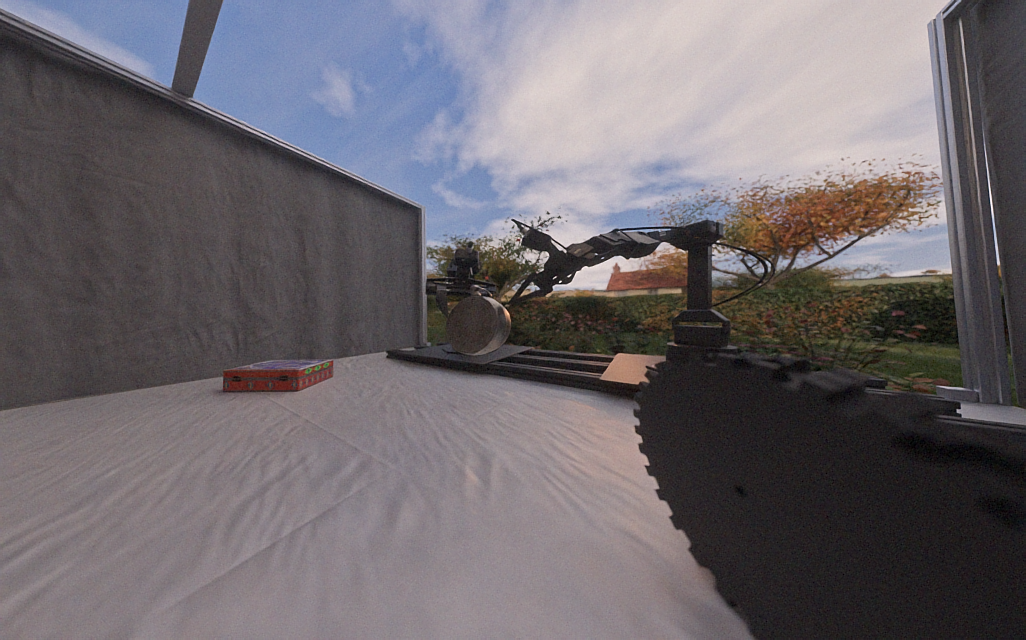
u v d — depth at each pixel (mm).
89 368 551
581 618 141
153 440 349
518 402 480
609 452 307
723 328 521
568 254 422
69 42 521
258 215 798
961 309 476
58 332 526
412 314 1301
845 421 96
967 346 471
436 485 251
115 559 178
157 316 624
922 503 80
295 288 879
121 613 146
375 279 1135
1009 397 438
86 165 557
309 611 146
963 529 73
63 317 531
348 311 1018
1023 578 65
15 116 496
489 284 538
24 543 192
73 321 540
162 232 636
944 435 82
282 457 304
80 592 157
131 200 602
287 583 161
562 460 291
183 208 667
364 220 1097
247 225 776
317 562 175
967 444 79
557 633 135
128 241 596
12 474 276
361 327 1060
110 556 181
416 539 192
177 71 591
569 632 135
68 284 537
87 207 556
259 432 369
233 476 269
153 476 270
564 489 244
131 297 597
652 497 232
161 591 157
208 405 482
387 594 154
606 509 219
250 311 773
